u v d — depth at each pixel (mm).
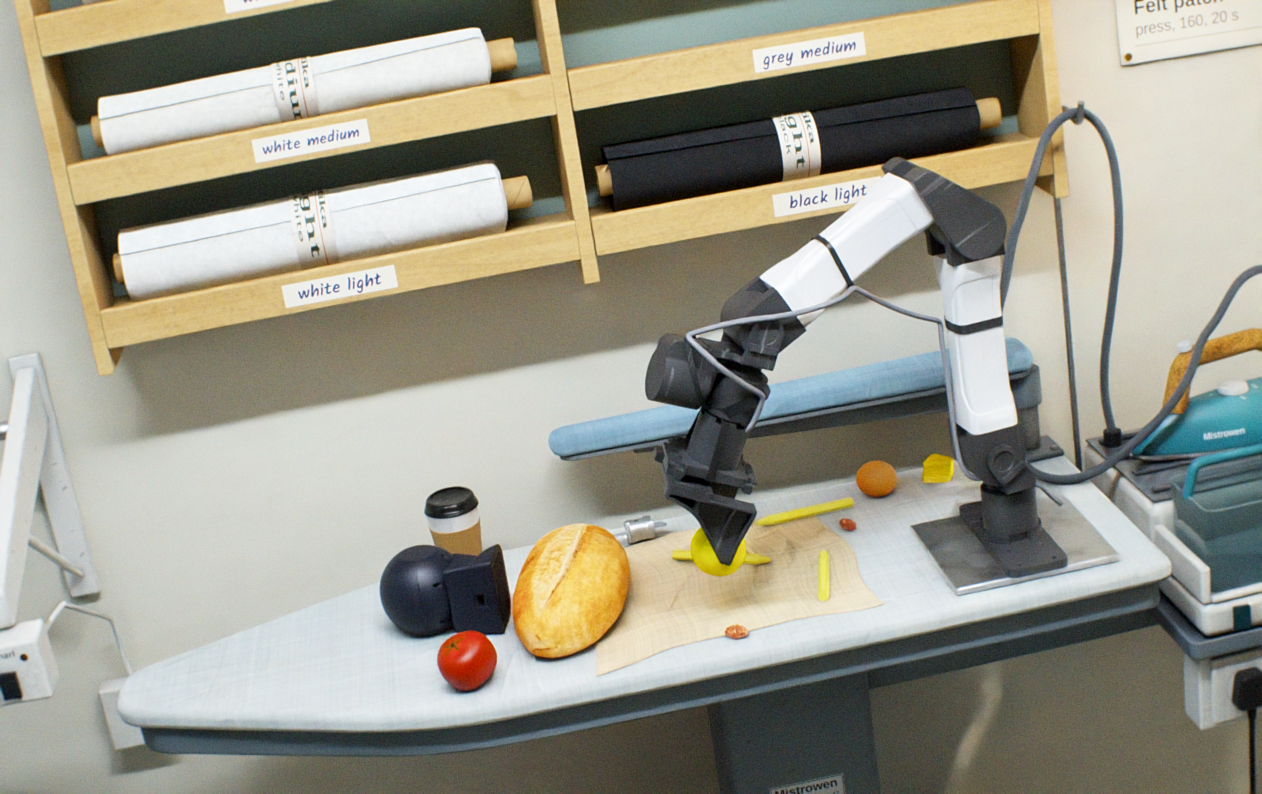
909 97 2270
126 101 2130
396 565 2173
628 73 2154
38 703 2427
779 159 2241
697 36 2279
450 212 2199
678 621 2135
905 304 2432
